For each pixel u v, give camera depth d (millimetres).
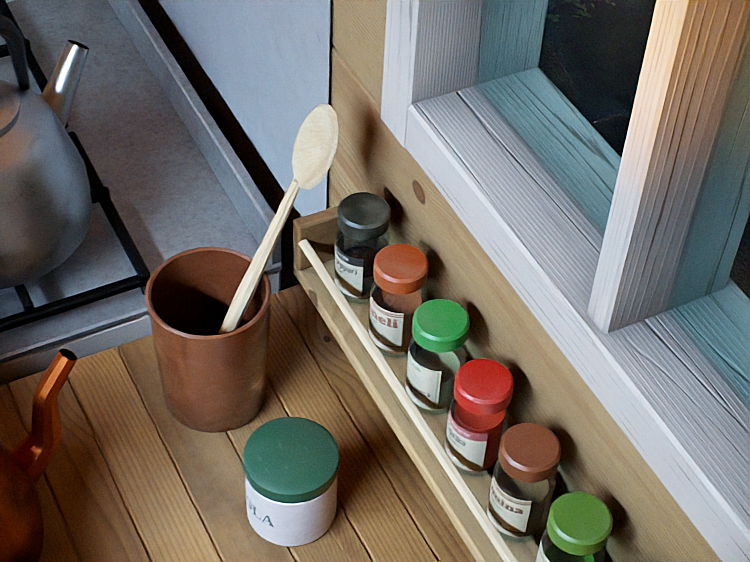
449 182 979
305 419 1090
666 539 859
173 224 1330
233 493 1129
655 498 855
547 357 932
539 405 968
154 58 1454
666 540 859
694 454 799
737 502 777
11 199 1162
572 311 873
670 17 693
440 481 1000
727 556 789
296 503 1054
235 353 1093
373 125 1086
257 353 1117
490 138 981
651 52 718
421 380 1012
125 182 1368
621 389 843
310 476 1051
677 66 711
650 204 785
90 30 1532
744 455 800
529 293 918
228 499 1125
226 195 1361
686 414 819
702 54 714
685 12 685
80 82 1470
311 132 1058
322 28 1109
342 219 1056
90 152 1395
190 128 1409
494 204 935
